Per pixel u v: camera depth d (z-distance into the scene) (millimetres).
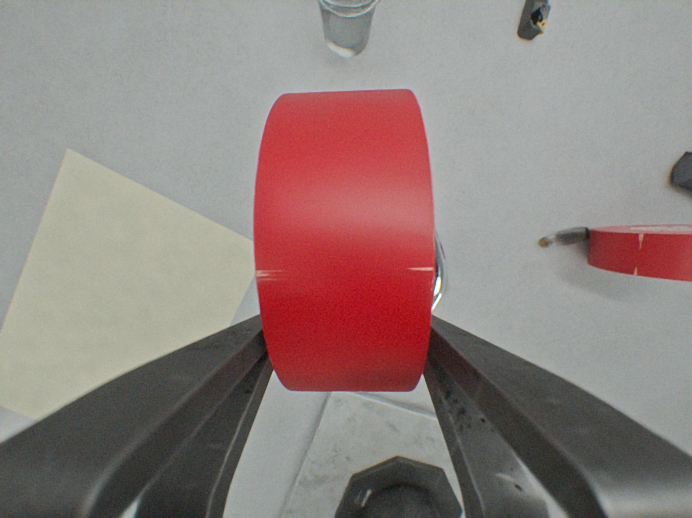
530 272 377
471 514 61
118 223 343
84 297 357
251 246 355
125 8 306
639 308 393
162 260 353
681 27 333
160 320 366
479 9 321
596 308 390
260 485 415
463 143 345
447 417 73
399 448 398
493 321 387
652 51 336
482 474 62
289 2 311
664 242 259
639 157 357
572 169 356
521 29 318
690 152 351
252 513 423
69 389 377
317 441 390
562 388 51
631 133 351
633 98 344
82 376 375
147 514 57
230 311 368
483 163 350
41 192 334
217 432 67
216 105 326
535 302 384
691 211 372
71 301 357
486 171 352
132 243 348
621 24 330
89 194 336
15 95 316
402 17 319
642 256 275
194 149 333
